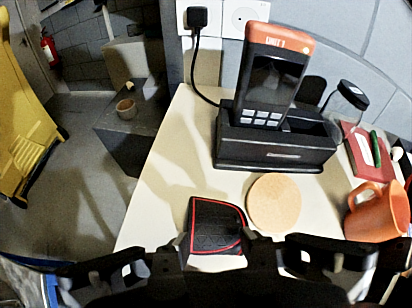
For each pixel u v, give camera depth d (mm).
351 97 154
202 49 288
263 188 182
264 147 175
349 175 180
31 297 93
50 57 1135
